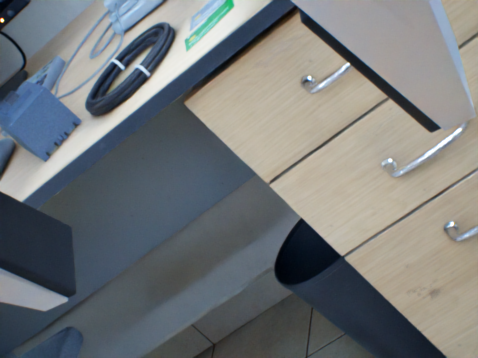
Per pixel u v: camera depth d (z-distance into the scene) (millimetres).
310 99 1616
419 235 1713
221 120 1651
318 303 2071
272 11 1505
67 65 2102
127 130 1626
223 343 2775
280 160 1674
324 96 1611
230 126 1654
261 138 1659
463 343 1809
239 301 2725
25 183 1760
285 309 2670
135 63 1773
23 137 1739
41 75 2121
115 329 2825
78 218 2568
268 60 1592
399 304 1784
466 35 1538
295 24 1559
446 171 1650
